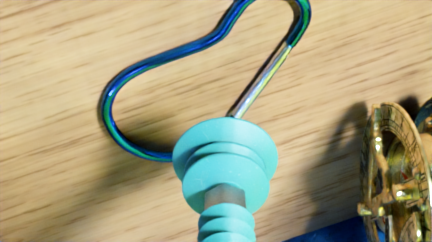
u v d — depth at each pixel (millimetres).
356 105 301
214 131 230
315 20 264
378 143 286
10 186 287
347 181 335
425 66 294
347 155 322
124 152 288
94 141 280
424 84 301
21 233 308
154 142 288
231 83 276
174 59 255
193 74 268
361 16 268
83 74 257
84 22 242
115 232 322
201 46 254
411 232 262
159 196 312
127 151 282
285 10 258
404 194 264
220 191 219
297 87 285
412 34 280
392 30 276
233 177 223
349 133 312
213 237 203
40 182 289
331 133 309
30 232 309
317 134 307
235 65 270
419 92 304
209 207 213
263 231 347
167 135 287
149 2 242
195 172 224
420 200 255
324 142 312
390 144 298
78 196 300
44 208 300
